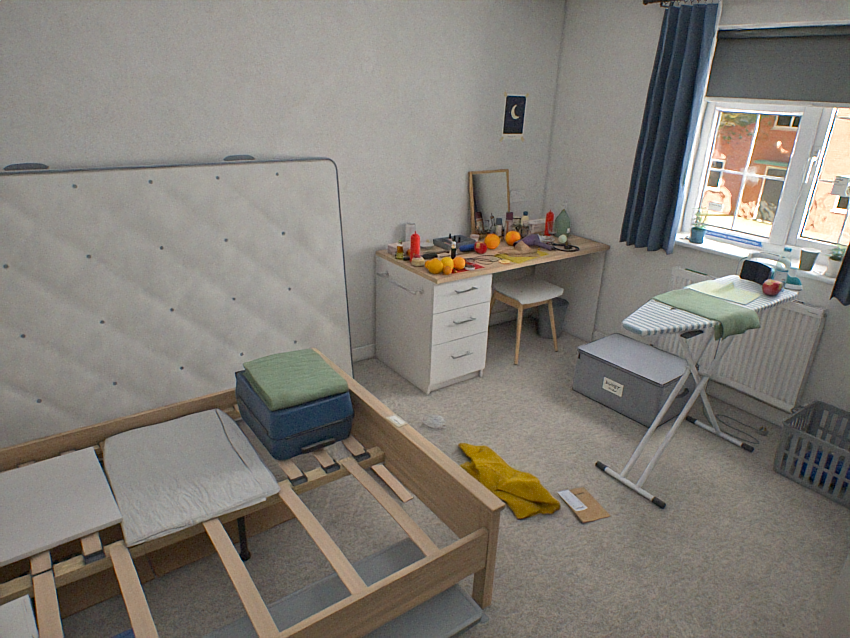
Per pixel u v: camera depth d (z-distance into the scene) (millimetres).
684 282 3568
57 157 2581
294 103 3118
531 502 2625
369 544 2388
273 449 2373
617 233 4006
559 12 3973
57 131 2550
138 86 2673
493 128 3968
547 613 2107
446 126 3738
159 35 2655
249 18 2852
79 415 2663
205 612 2059
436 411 3367
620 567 2322
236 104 2947
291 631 1593
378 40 3278
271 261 3040
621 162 3871
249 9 2839
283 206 3012
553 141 4301
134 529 2009
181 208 2733
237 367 3054
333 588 1978
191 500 2152
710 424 3345
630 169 3827
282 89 3057
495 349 4180
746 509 2673
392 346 3776
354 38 3193
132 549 1970
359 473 2358
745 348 3344
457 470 2113
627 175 3854
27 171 2365
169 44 2690
